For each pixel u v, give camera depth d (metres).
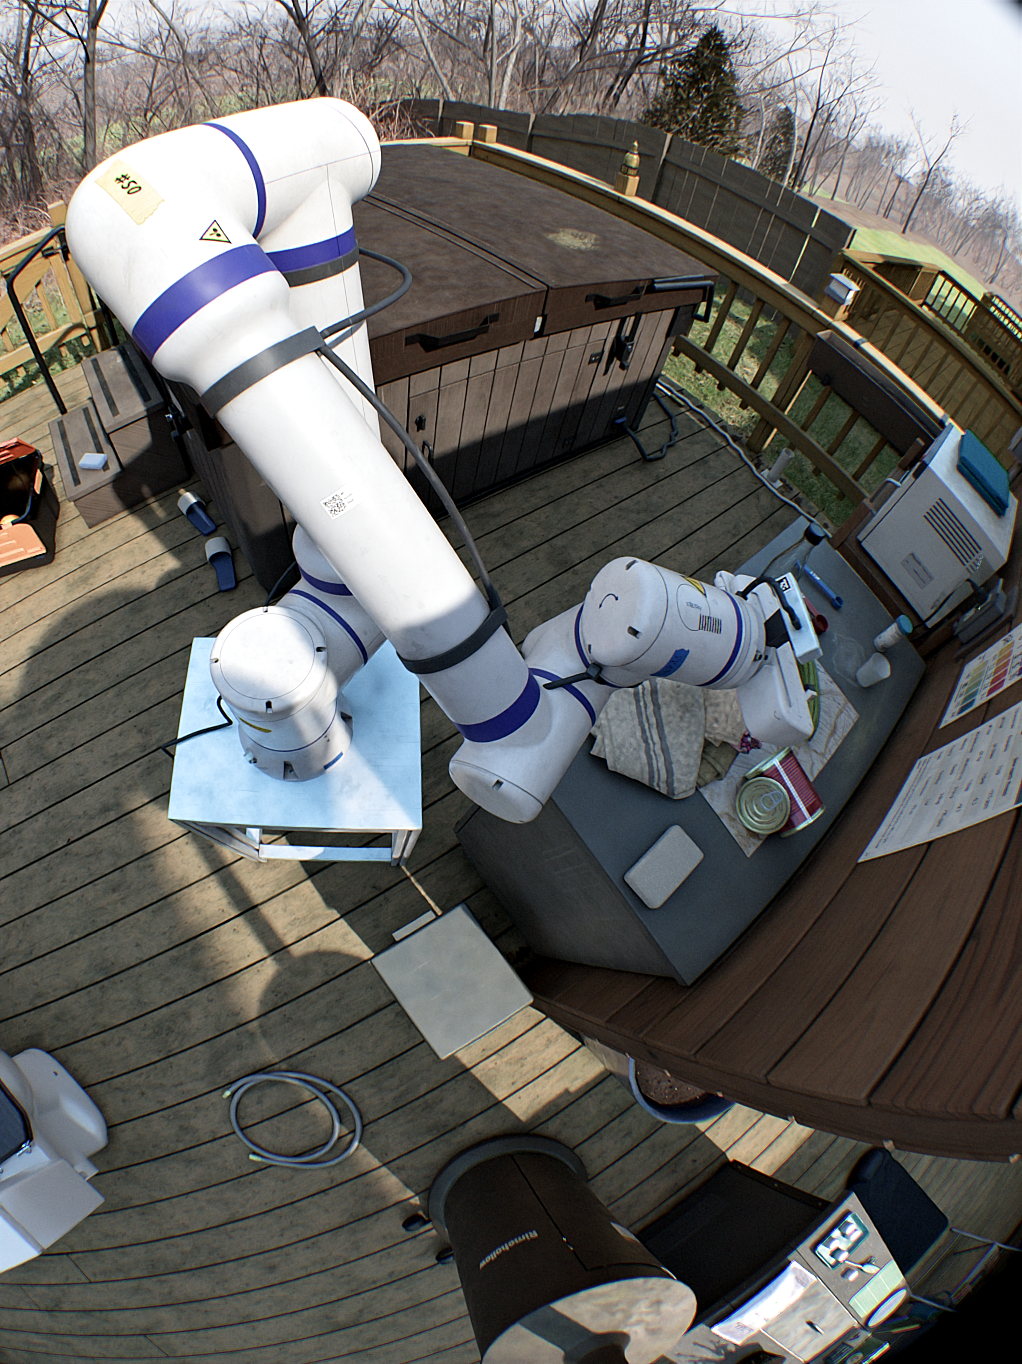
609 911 0.767
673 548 2.099
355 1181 1.020
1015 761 0.336
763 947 0.552
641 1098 0.769
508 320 1.377
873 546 0.970
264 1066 1.203
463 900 1.466
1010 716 0.404
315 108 0.313
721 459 2.400
